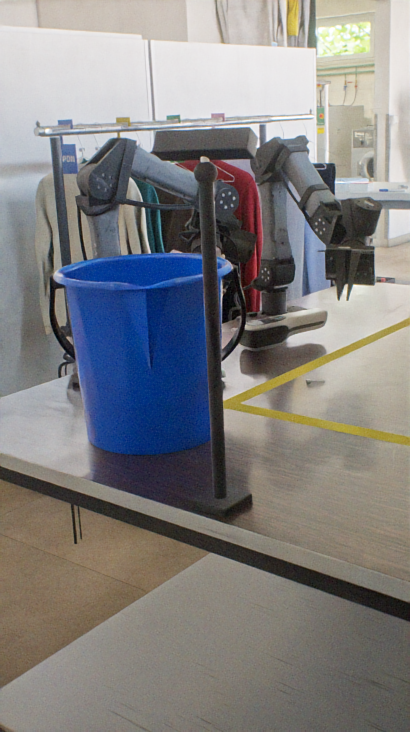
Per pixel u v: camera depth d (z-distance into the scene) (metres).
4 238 2.963
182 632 1.809
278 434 1.363
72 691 1.640
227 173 3.098
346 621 1.821
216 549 1.110
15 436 1.410
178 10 5.563
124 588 2.429
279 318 1.881
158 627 1.831
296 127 4.269
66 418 1.484
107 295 1.232
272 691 1.613
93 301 1.247
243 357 1.806
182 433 1.307
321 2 11.693
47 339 3.177
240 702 1.587
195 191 1.679
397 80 7.848
